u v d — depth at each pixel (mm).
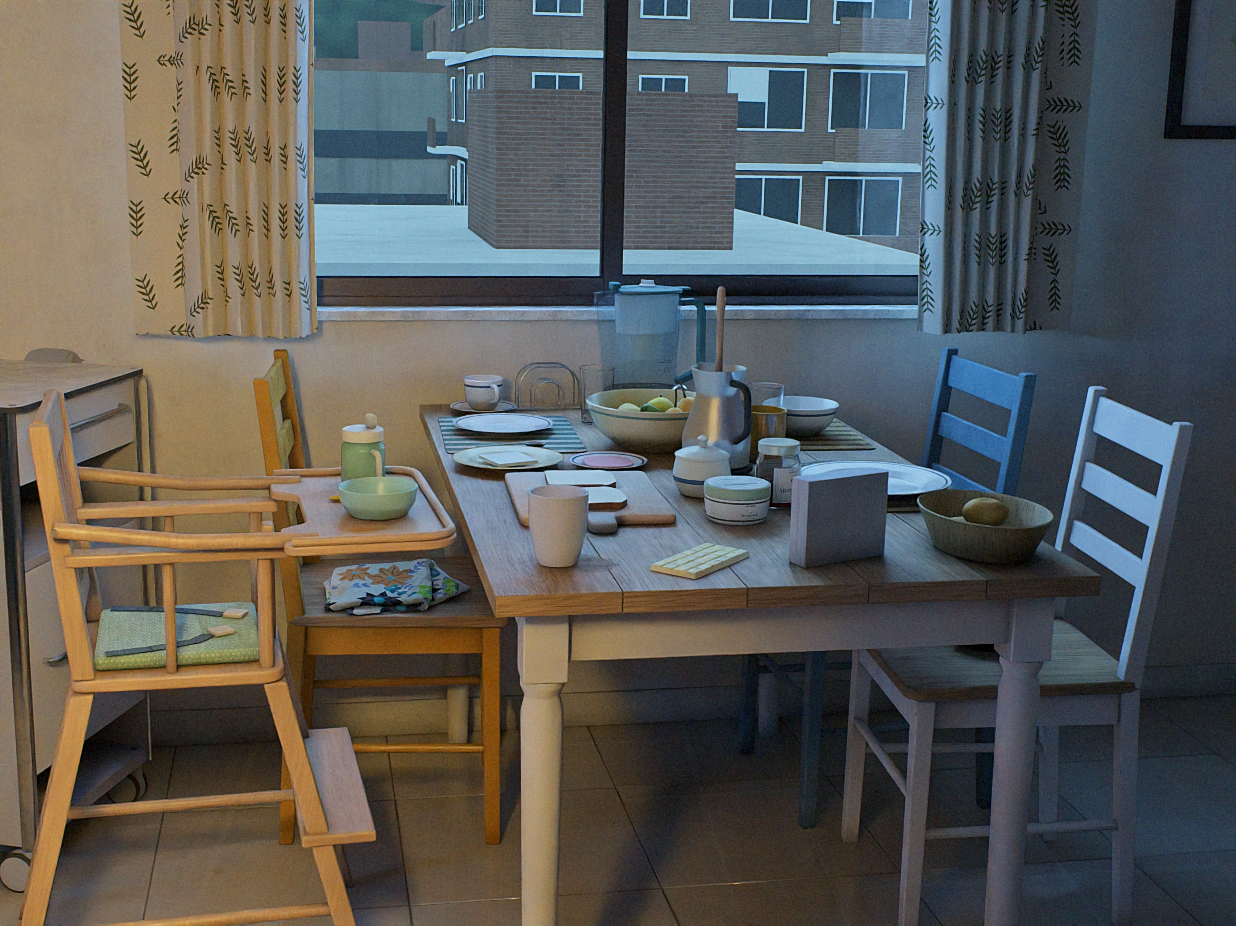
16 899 2872
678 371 3597
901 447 3730
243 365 3425
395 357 3479
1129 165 3682
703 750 3600
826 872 3035
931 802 3354
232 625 2530
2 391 2826
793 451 2612
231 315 3242
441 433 3178
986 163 3452
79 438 2923
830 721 3788
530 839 2277
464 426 3158
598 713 3723
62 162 3275
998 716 2390
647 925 2825
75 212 3300
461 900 2900
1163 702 3954
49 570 2851
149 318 3240
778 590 2205
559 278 3543
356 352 3461
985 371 3315
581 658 2239
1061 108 3487
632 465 2887
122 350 3374
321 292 3457
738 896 2936
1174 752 3642
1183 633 3965
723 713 3779
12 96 3232
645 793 3368
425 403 3511
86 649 2332
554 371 3547
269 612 2393
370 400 3489
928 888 2980
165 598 2354
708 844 3141
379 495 2427
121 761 3186
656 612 2244
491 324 3500
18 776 2837
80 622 2322
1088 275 3722
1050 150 3502
